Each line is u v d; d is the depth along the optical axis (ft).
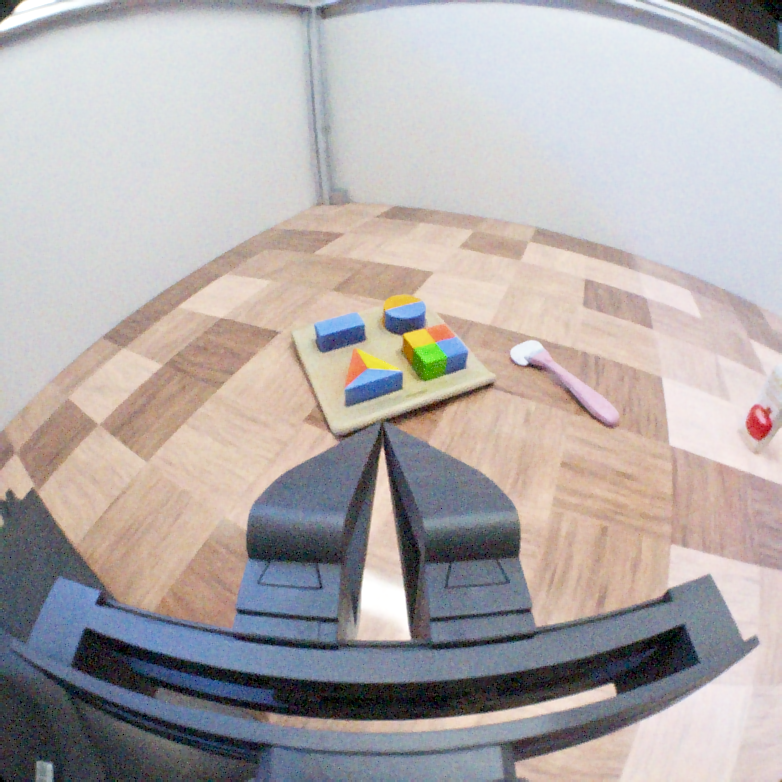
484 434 1.136
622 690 0.211
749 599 0.620
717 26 0.718
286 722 0.572
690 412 1.157
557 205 2.358
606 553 0.825
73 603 0.171
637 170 1.884
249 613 0.195
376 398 1.210
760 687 0.415
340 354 1.358
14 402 1.239
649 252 2.217
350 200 3.069
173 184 1.769
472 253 2.132
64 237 1.272
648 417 1.153
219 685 0.210
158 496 0.986
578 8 1.236
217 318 1.701
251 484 1.026
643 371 1.332
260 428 1.180
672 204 1.896
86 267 1.464
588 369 1.345
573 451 1.071
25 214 1.005
